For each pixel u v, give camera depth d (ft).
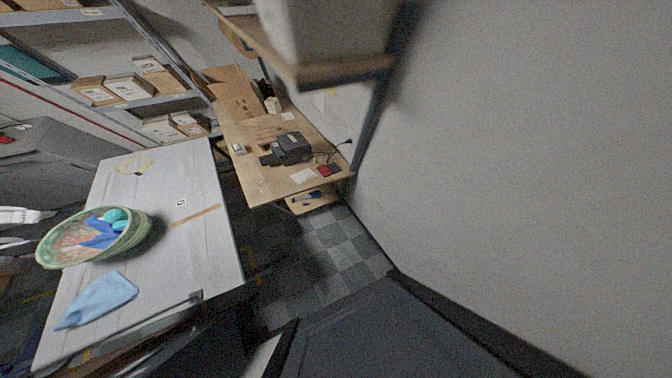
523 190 0.831
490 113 0.776
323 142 3.188
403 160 1.538
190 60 3.933
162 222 2.684
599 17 0.451
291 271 4.264
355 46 0.835
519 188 0.841
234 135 3.356
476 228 1.227
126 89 3.310
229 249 2.415
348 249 4.574
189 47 3.716
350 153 2.603
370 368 1.810
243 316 3.599
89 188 4.797
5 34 2.710
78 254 2.177
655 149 0.484
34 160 3.539
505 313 1.469
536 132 0.678
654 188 0.519
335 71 0.856
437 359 1.615
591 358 1.004
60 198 4.727
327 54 0.828
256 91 4.512
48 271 4.338
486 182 0.972
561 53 0.531
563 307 0.981
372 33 0.803
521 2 0.543
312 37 0.737
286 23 0.665
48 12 2.217
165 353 2.053
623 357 0.851
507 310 1.424
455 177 1.141
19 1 2.097
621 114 0.499
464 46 0.726
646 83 0.445
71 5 2.255
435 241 1.832
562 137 0.625
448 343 1.705
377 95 1.200
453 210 1.331
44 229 5.021
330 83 0.957
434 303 2.313
